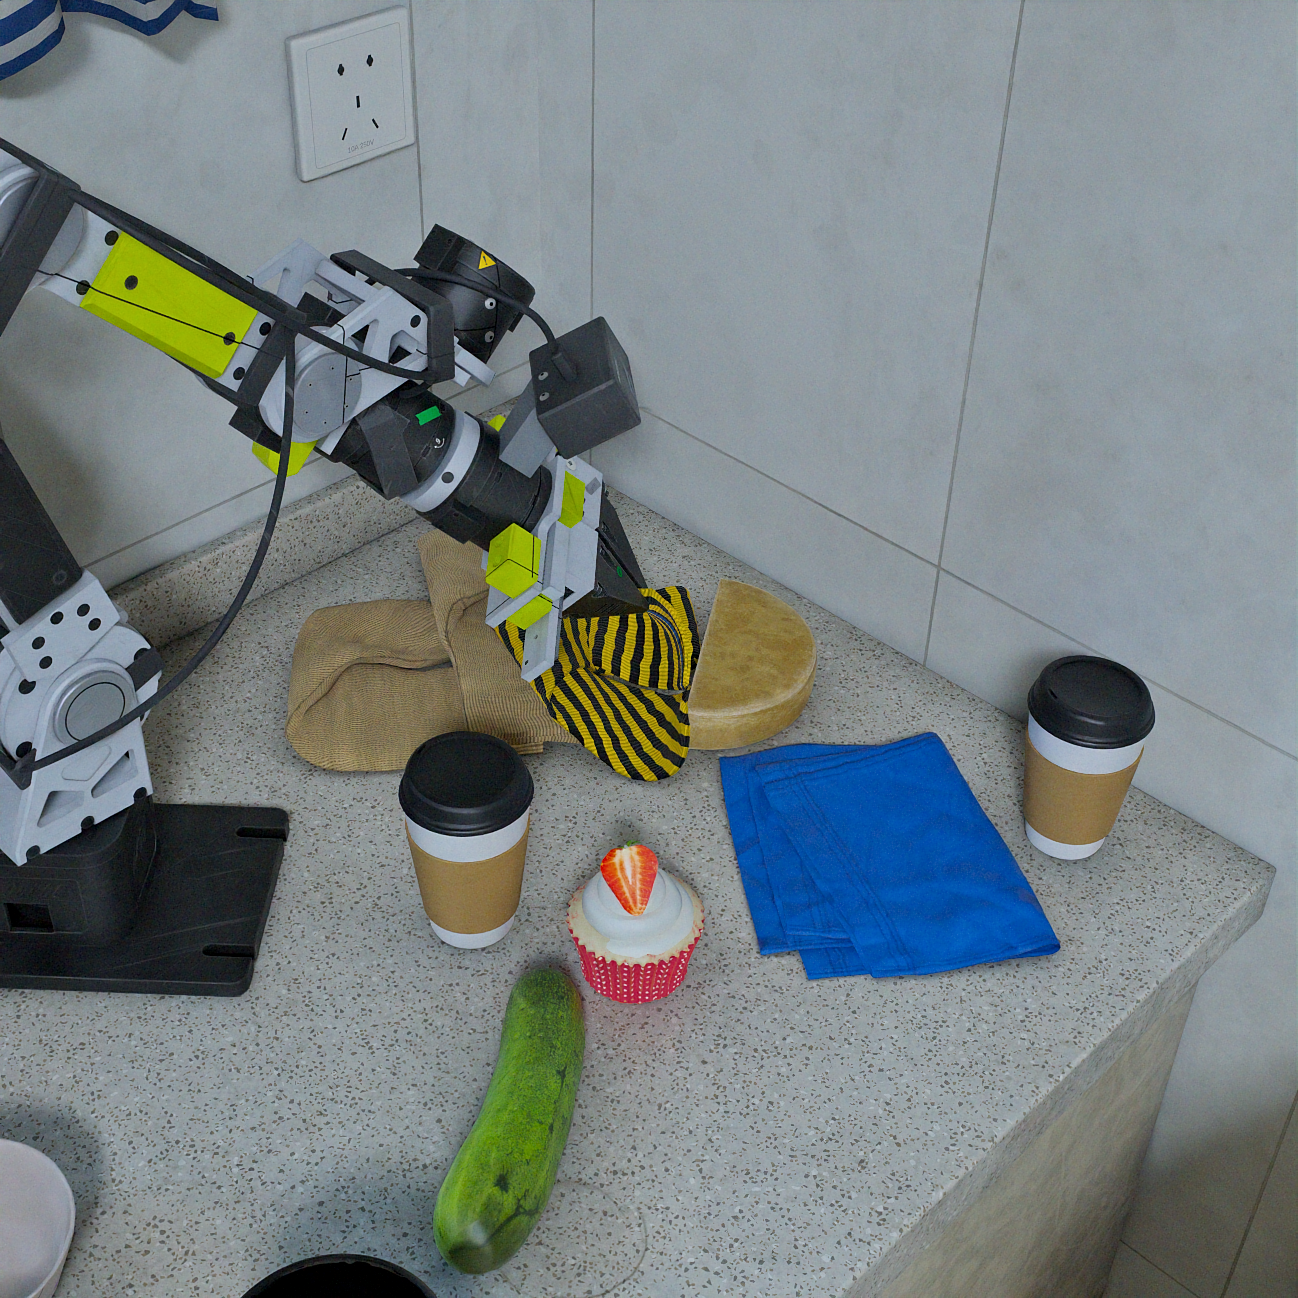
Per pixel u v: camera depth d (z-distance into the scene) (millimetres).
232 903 983
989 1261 1066
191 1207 849
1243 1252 1206
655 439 1272
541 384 992
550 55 1181
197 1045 922
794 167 1076
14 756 882
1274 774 1020
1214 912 1011
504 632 1143
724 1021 943
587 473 1076
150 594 1137
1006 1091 913
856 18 999
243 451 1161
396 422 964
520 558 990
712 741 1094
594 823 1053
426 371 962
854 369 1112
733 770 1082
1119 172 925
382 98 1102
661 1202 858
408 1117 892
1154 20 877
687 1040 933
